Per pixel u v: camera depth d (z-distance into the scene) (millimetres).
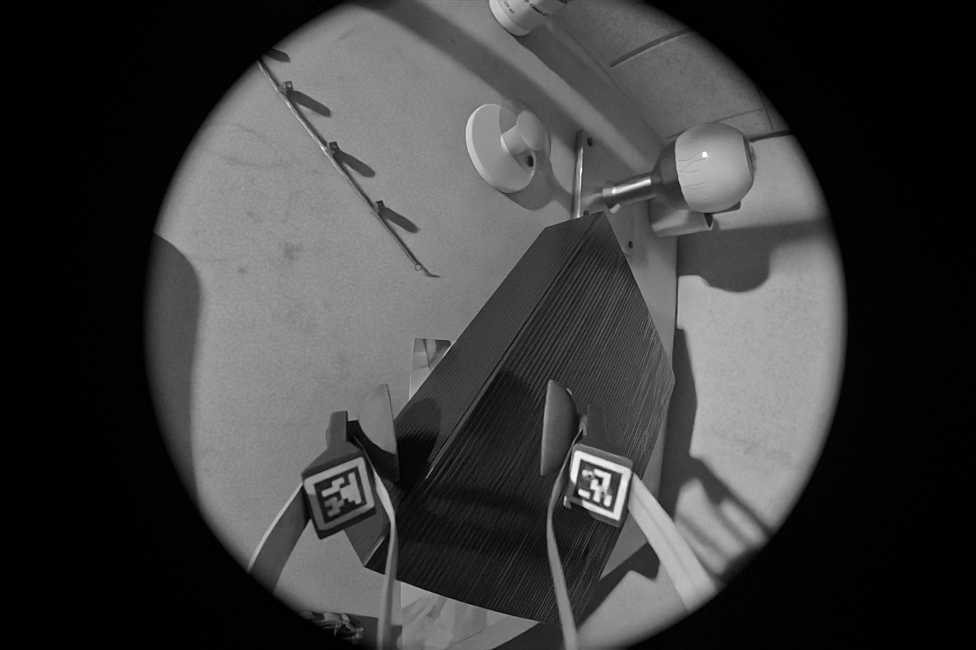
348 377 140
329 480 85
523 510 144
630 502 90
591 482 95
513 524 139
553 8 183
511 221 208
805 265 307
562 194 245
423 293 165
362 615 138
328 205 134
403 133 157
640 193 252
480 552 127
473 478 124
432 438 126
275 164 119
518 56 214
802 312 306
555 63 244
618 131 312
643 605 376
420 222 164
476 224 189
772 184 340
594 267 183
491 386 131
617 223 286
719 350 374
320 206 132
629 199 262
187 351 100
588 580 185
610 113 302
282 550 67
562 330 163
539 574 152
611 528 201
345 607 132
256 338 116
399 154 156
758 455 319
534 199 223
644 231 345
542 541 153
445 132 174
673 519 378
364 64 141
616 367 200
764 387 328
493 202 198
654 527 77
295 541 74
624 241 294
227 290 109
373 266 148
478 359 149
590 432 105
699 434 376
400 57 154
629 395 212
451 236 177
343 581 134
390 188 153
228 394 109
